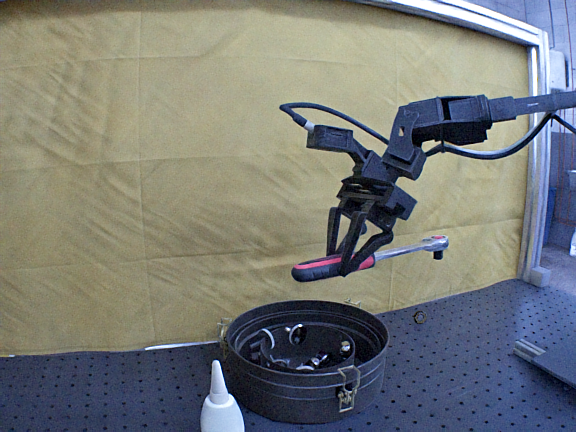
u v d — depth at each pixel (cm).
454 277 80.8
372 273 73.0
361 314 59.2
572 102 40.8
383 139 54.8
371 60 65.9
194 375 54.9
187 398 49.0
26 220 51.7
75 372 52.0
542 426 37.9
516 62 78.0
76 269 56.0
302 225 66.8
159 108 56.3
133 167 56.3
